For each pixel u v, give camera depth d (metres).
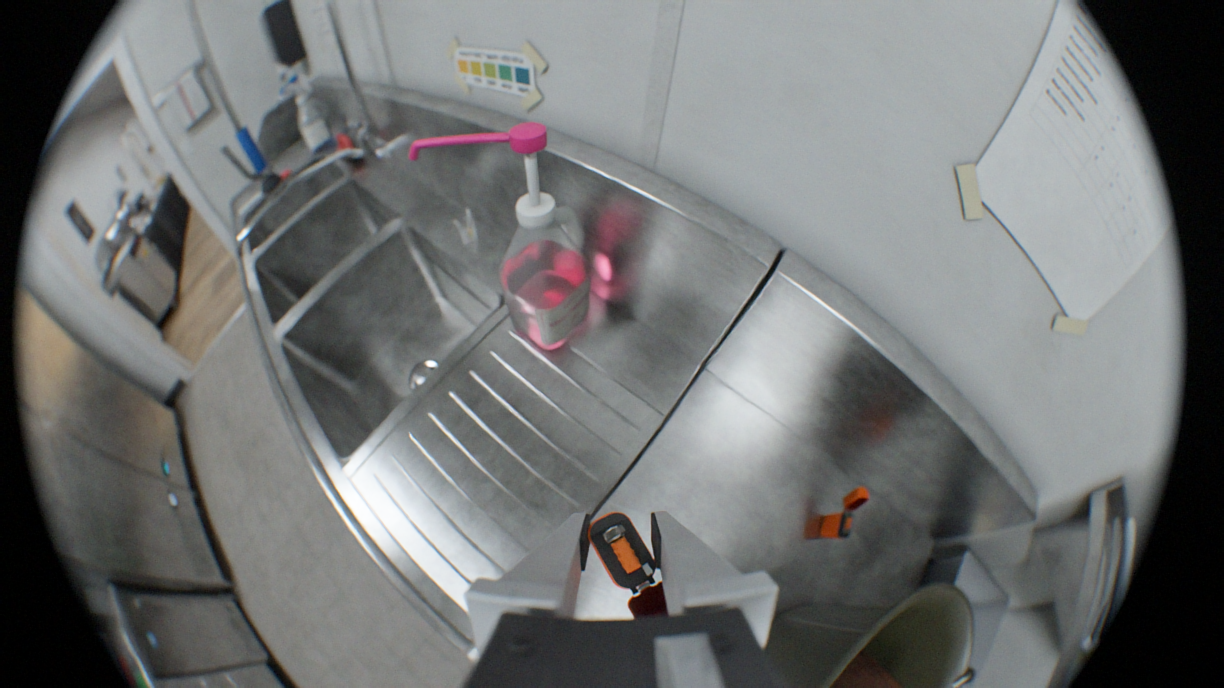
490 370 0.518
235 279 1.686
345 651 0.753
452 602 0.341
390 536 0.375
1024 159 0.086
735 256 0.338
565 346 0.545
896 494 0.383
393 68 0.523
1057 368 0.122
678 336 0.517
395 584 0.331
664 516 0.155
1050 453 0.143
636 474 0.449
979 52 0.067
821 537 0.397
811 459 0.460
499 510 0.417
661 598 0.133
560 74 0.347
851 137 0.206
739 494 0.436
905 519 0.394
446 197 0.708
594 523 0.149
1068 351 0.104
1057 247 0.089
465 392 0.498
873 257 0.266
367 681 0.695
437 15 0.349
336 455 0.422
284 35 0.566
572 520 0.155
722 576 0.090
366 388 0.762
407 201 0.710
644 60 0.276
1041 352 0.139
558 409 0.493
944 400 0.248
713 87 0.258
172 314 1.477
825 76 0.183
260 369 1.366
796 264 0.321
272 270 0.692
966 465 0.244
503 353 0.533
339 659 0.719
